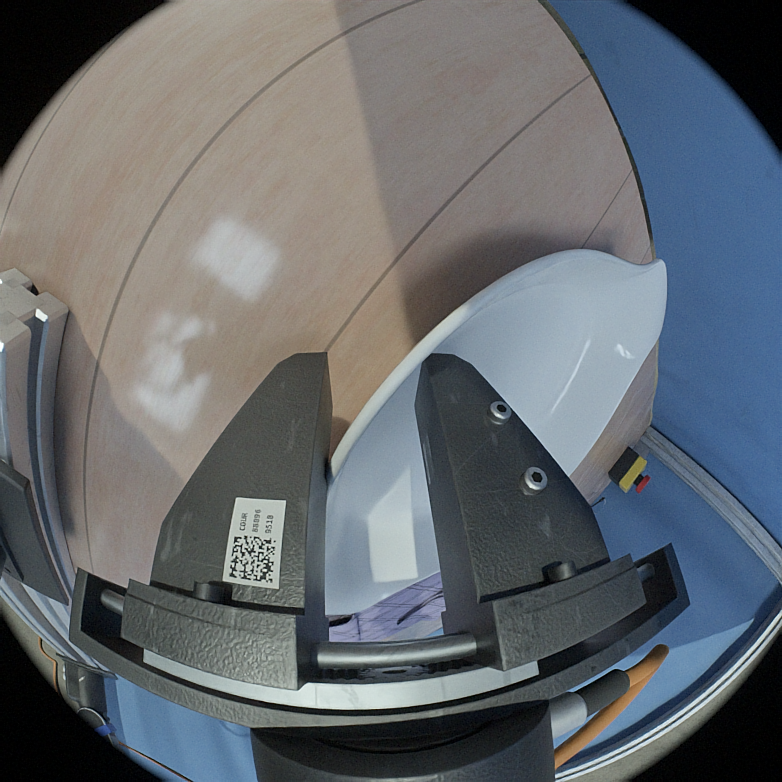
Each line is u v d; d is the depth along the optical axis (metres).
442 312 0.119
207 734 0.242
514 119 0.080
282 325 0.095
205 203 0.062
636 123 0.080
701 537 0.303
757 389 0.129
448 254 0.106
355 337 0.109
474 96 0.070
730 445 0.224
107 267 0.055
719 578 0.219
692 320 0.185
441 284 0.112
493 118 0.078
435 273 0.108
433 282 0.110
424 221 0.095
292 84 0.050
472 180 0.092
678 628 0.233
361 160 0.075
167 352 0.079
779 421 0.104
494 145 0.085
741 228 0.068
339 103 0.060
